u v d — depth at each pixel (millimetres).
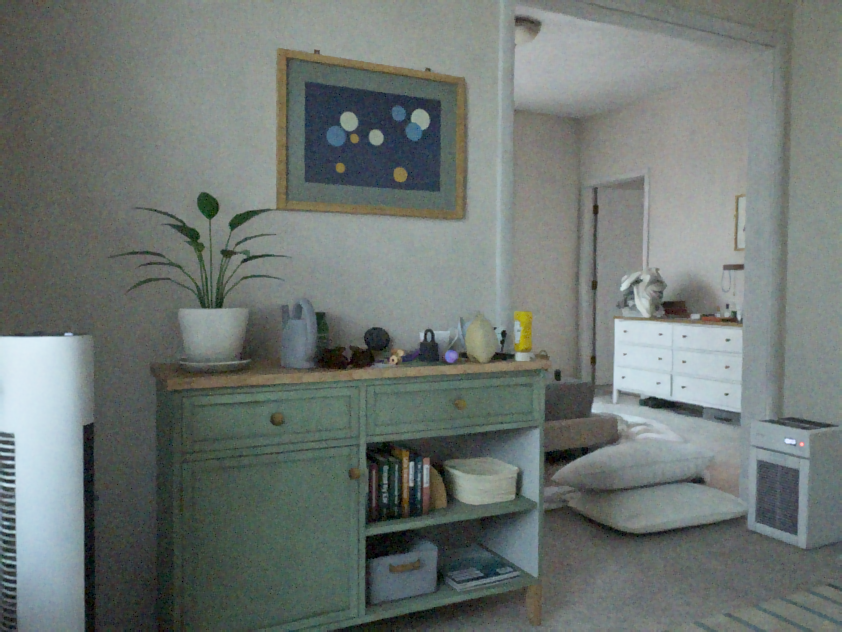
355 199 2180
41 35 1800
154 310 1943
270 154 2072
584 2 2565
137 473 1938
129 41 1893
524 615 2201
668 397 5658
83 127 1850
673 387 5610
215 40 1992
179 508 1651
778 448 2837
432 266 2323
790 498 2837
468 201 2376
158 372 1761
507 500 2125
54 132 1821
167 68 1938
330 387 1819
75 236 1850
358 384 1841
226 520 1708
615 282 7353
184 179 1967
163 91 1935
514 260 6964
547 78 5874
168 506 1719
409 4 2255
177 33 1946
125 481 1925
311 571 1809
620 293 7383
